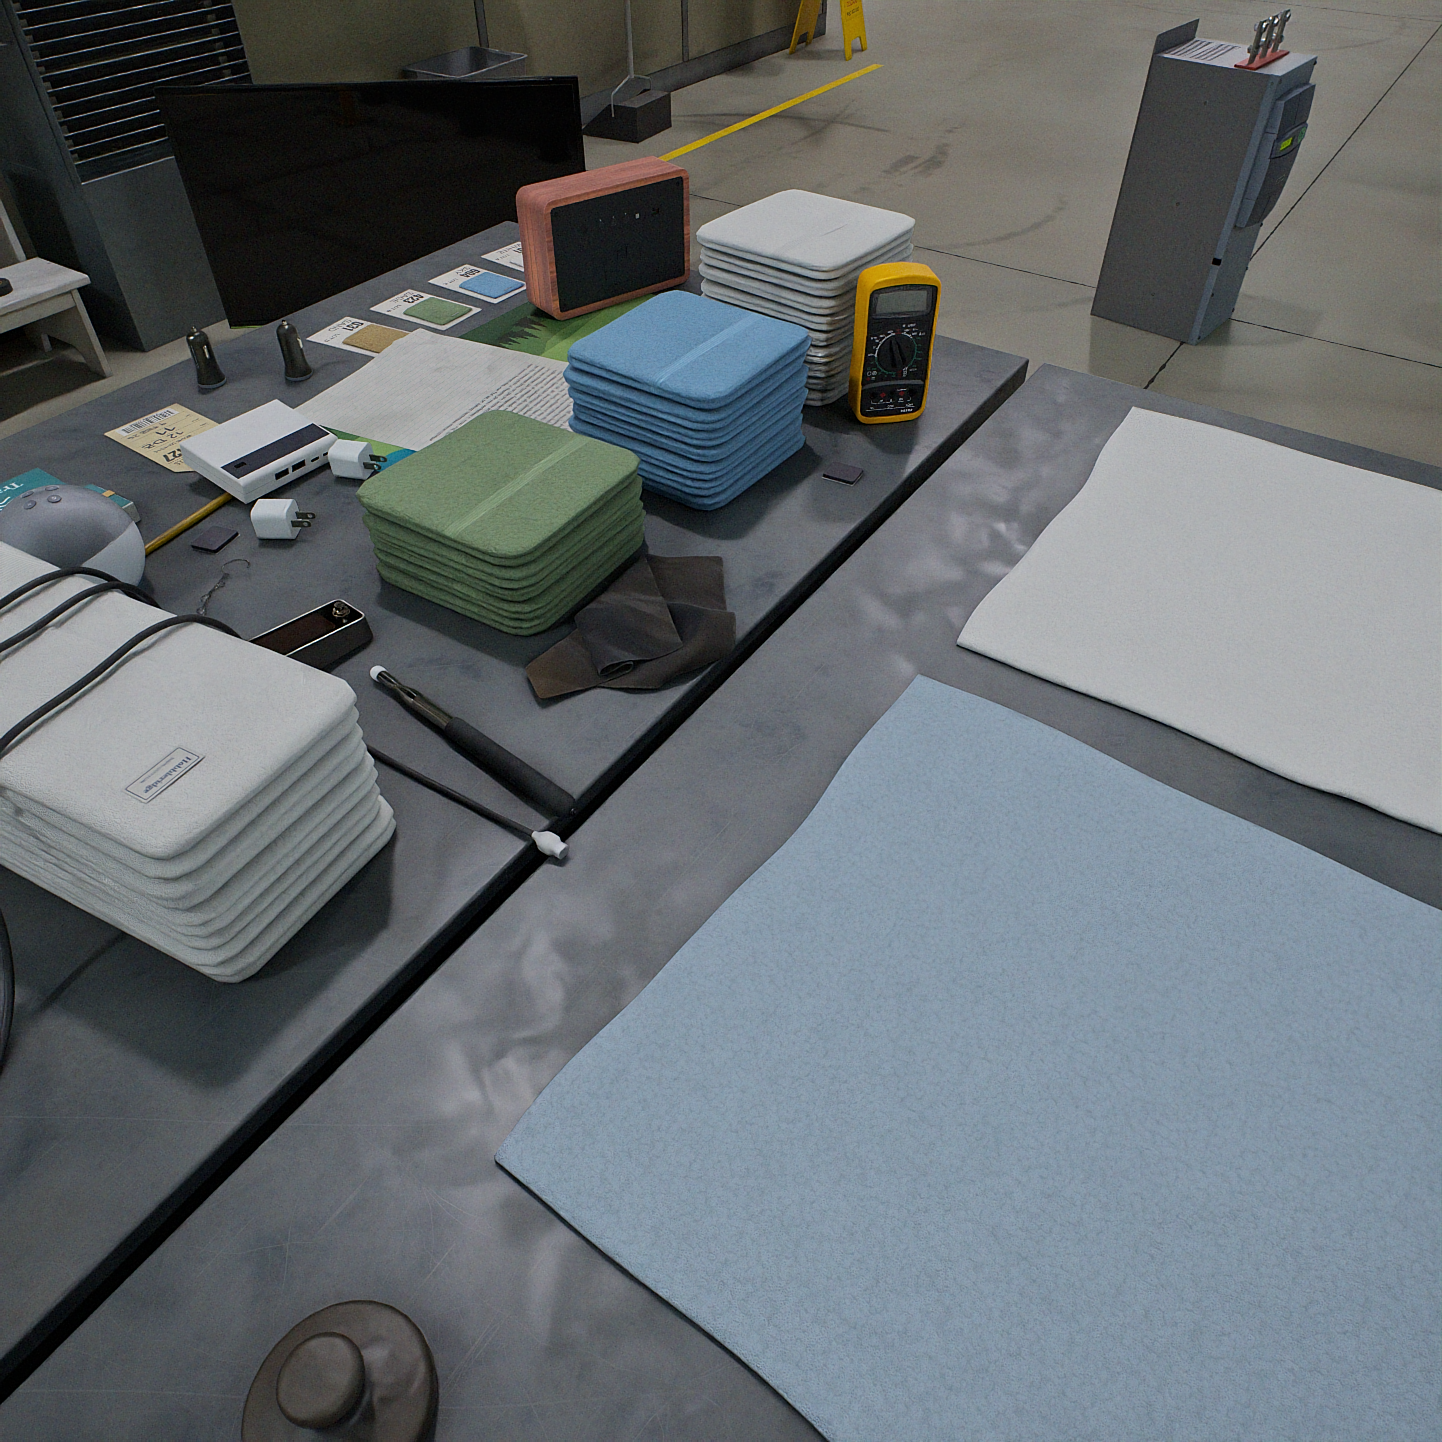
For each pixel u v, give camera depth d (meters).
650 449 0.915
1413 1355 0.452
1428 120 4.455
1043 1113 0.529
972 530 0.906
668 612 0.798
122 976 0.587
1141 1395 0.441
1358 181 3.884
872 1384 0.442
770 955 0.594
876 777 0.691
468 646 0.792
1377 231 3.519
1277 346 2.888
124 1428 0.434
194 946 0.555
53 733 0.554
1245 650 0.787
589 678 0.763
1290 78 2.507
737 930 0.605
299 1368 0.410
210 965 0.561
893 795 0.681
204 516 0.912
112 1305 0.467
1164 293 2.867
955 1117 0.527
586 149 4.110
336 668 0.773
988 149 4.137
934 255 3.347
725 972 0.585
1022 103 4.610
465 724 0.711
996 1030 0.562
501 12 3.797
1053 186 3.827
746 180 3.856
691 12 4.625
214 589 0.838
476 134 2.595
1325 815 0.676
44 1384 0.445
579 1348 0.456
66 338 2.716
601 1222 0.489
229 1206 0.498
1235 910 0.618
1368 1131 0.523
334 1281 0.475
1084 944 0.601
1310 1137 0.521
